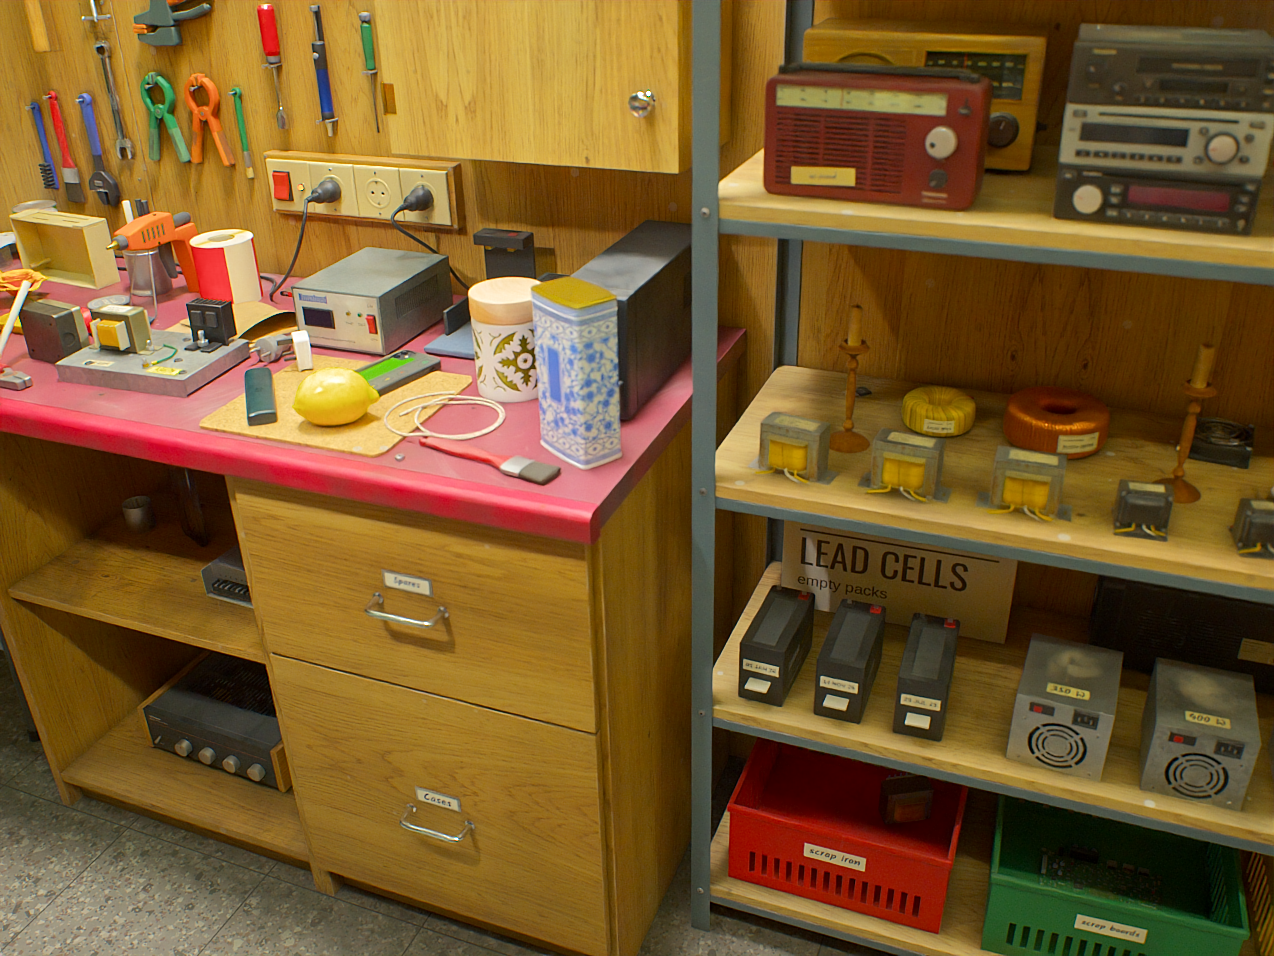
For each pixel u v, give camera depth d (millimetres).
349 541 1460
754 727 1574
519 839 1603
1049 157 1410
